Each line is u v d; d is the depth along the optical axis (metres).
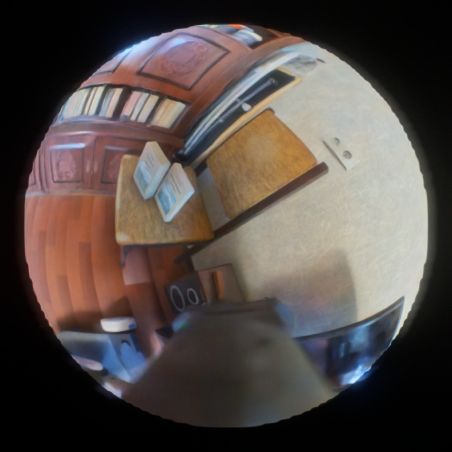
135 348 0.382
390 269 0.231
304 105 0.436
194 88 0.465
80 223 0.589
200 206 0.703
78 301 0.395
